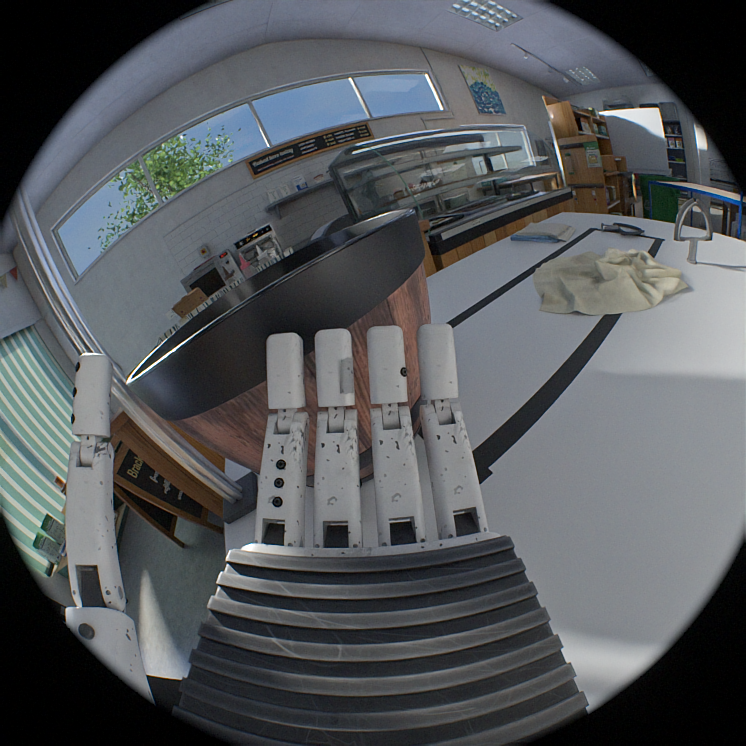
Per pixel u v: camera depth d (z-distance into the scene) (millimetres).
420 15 1302
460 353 363
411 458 81
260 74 1658
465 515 72
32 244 72
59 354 1659
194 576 908
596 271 352
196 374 100
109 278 1902
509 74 2831
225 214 2372
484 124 3239
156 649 497
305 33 1426
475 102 2932
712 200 1767
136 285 2135
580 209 2065
